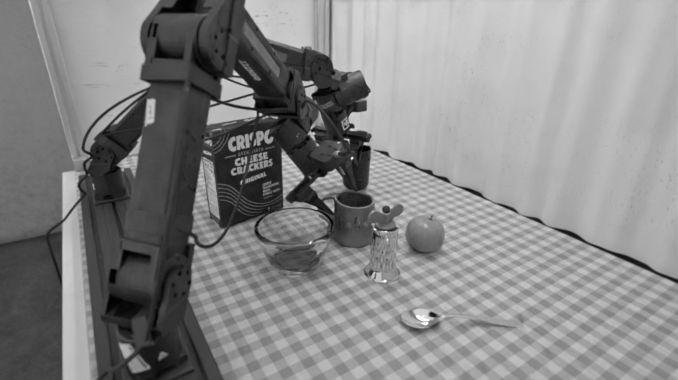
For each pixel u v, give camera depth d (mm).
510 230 850
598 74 732
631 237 752
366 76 1313
